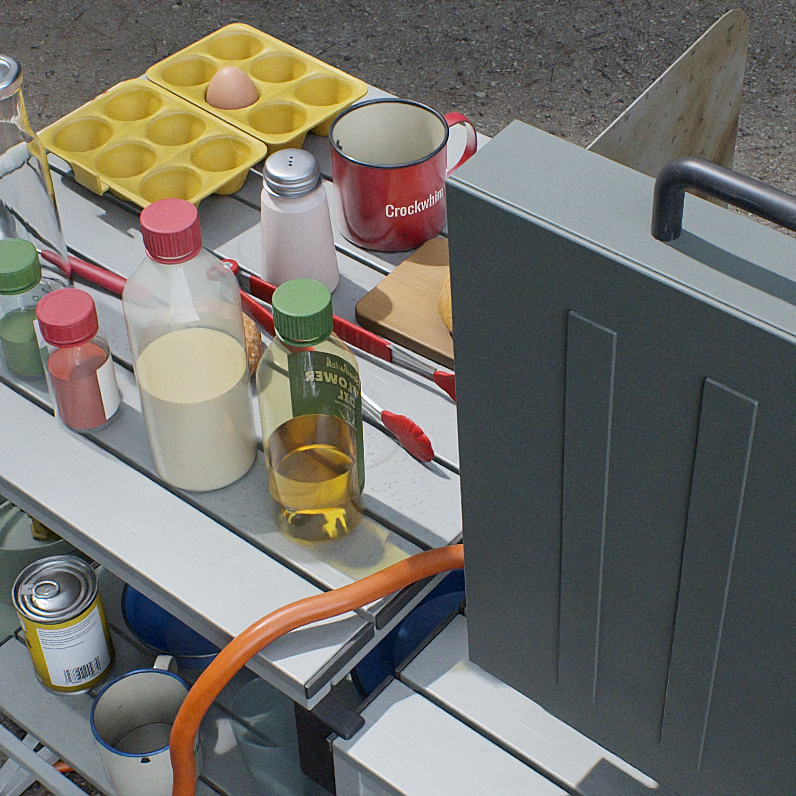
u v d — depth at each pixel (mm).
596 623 717
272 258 1095
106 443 1025
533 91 2832
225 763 1357
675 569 651
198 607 924
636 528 651
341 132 1161
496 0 3067
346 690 1410
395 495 986
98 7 3075
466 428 690
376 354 1067
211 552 955
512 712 914
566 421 633
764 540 599
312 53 2938
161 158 1198
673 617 675
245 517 975
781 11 3016
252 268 1152
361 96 1251
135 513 979
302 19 3028
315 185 1066
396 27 3000
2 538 1734
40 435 1030
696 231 562
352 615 918
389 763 891
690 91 727
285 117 1255
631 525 652
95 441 1034
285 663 894
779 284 541
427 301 1103
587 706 777
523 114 2779
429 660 942
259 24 3017
